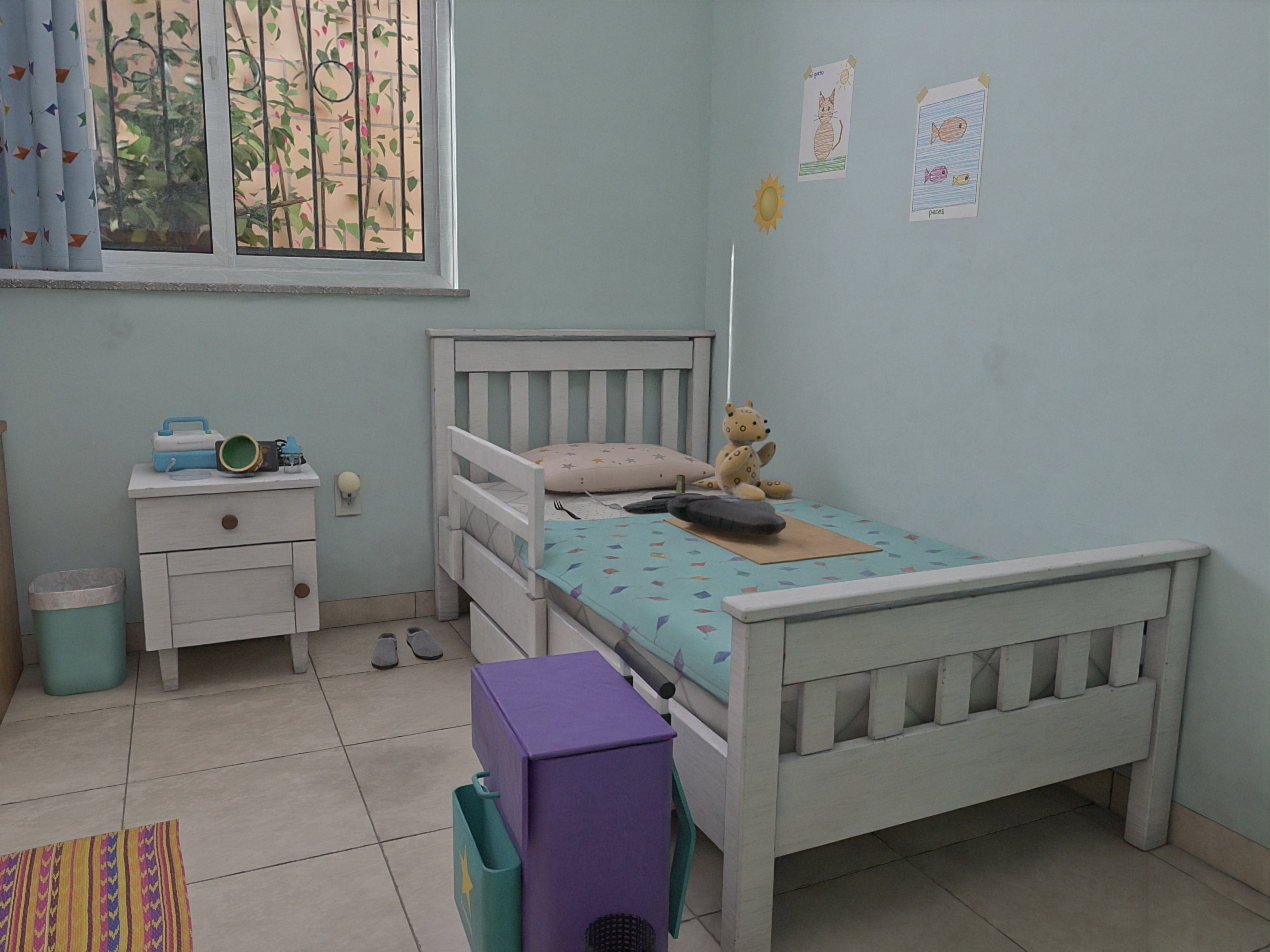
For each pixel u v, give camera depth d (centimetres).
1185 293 161.2
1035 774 152.5
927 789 142.9
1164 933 144.9
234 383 252.4
